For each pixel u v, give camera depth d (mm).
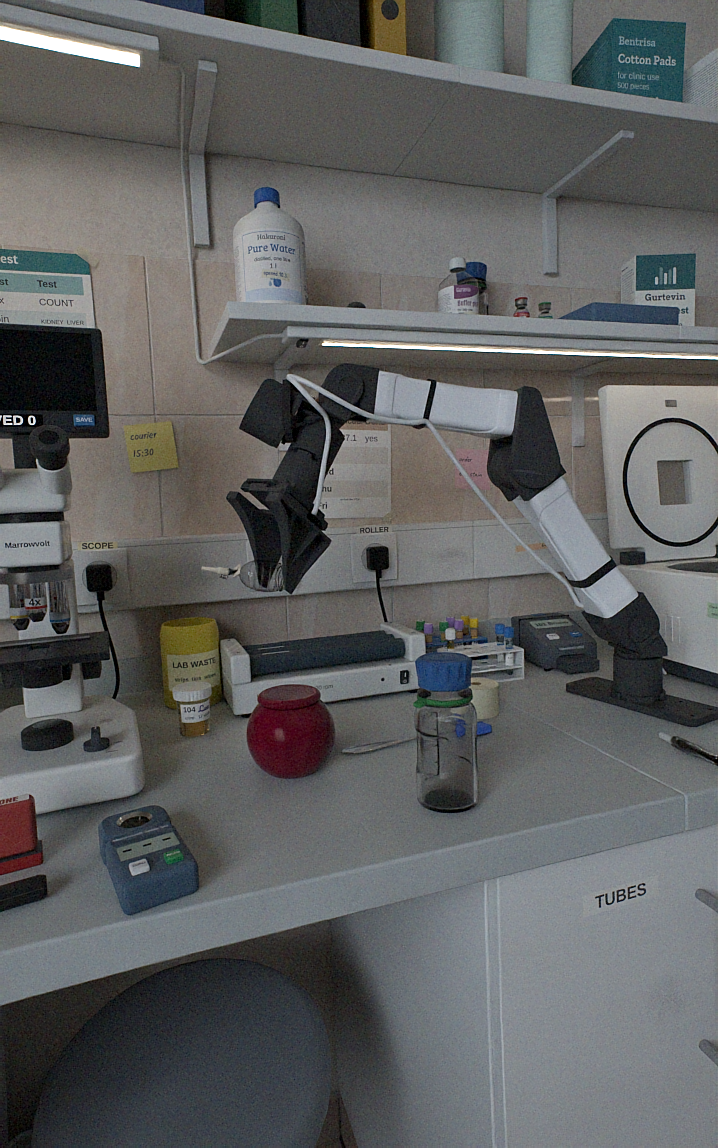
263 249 865
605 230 1257
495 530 1179
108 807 637
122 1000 831
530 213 1204
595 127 1001
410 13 1106
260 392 755
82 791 625
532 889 588
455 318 902
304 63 829
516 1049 595
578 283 1247
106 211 983
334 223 1092
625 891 621
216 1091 698
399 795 636
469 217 1167
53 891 499
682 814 611
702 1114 670
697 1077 665
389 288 1122
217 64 825
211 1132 655
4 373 686
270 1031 770
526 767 688
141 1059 743
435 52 1034
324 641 1008
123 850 505
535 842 561
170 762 745
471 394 788
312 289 1080
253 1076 713
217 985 847
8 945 440
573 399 1248
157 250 1009
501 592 1235
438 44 1020
